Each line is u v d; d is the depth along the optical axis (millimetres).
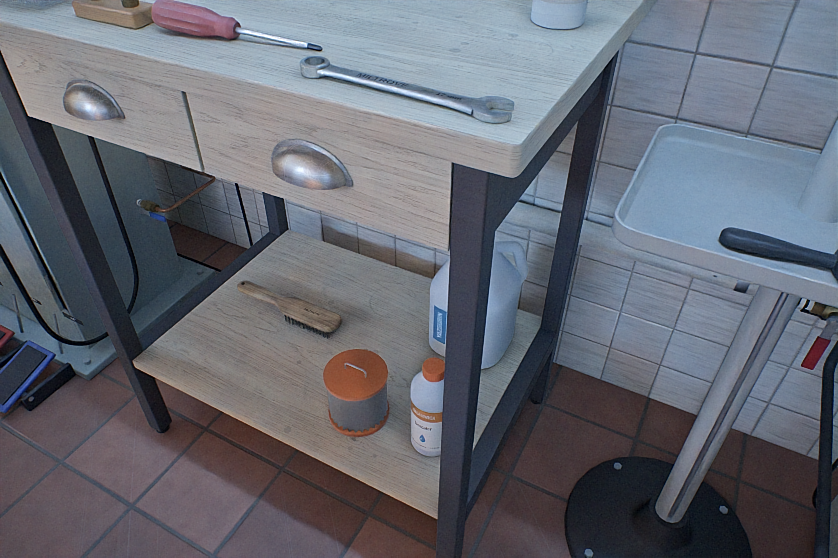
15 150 1195
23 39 706
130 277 1552
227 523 1190
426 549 1152
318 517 1200
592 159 997
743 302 1171
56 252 1344
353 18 712
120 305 1122
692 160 775
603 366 1438
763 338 776
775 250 614
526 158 504
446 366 726
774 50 912
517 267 1145
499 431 1067
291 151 632
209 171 736
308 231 1668
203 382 1149
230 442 1332
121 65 649
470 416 779
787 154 763
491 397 1123
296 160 627
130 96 727
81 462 1291
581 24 690
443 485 887
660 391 1397
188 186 1813
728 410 884
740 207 695
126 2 681
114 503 1220
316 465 1288
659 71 1007
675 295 1234
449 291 651
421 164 577
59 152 925
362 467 1012
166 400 1417
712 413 903
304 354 1203
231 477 1266
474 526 1187
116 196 1439
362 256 1439
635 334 1338
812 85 914
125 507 1214
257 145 670
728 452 1313
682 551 1102
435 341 1184
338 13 726
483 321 687
